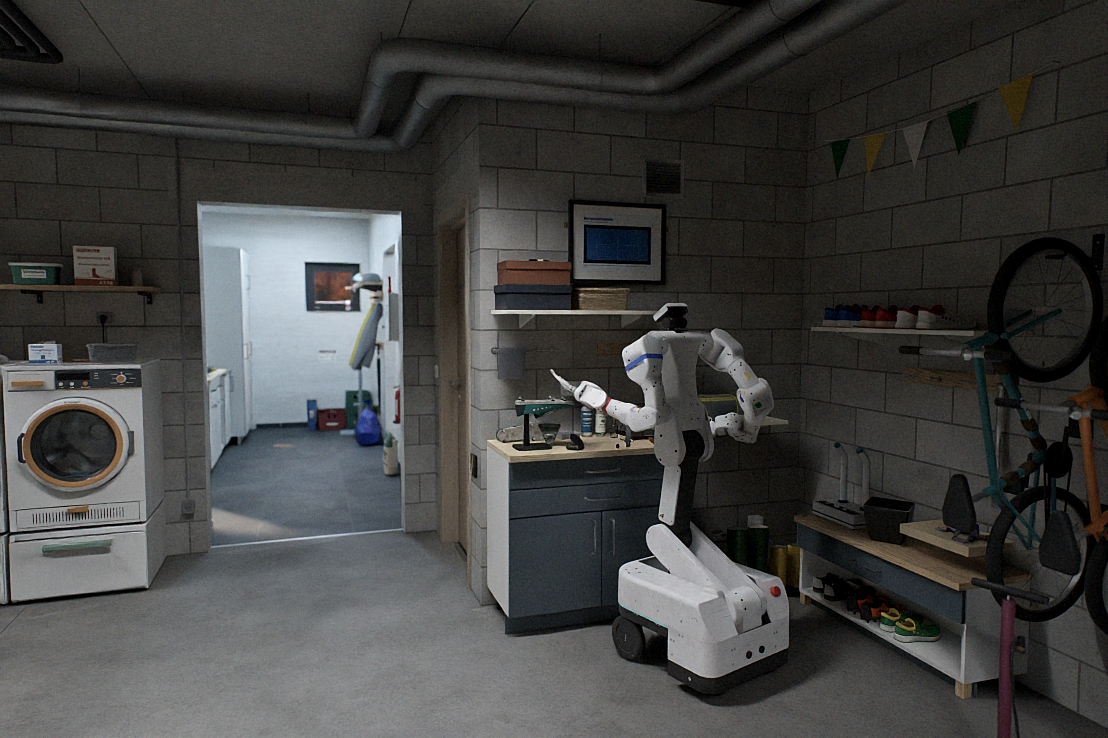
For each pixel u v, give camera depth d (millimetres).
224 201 4529
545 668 3122
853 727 2699
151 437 4150
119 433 3871
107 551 3913
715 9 3048
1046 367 2608
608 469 3484
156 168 4406
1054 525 2306
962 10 3079
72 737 2640
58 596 3892
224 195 4526
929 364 3423
